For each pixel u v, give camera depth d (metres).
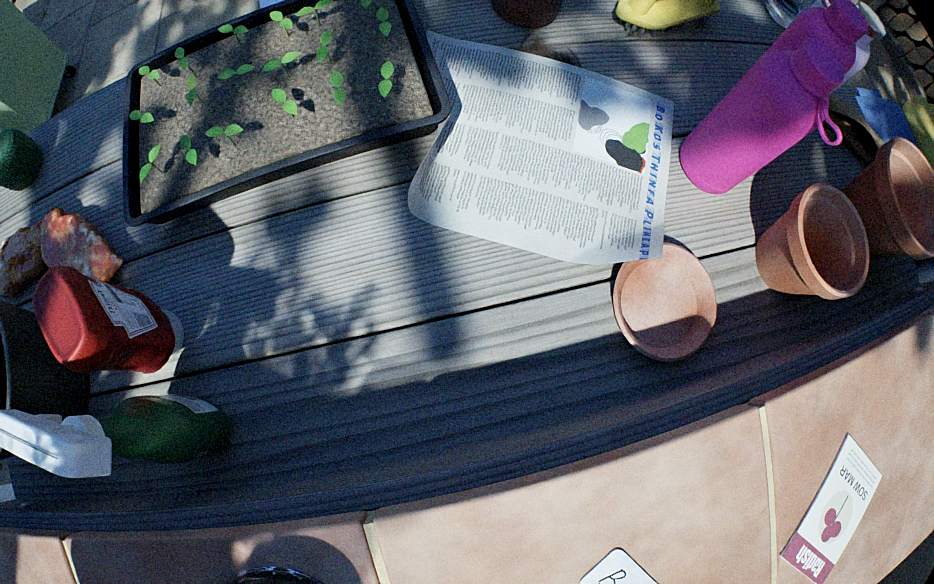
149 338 0.343
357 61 0.420
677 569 0.264
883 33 0.279
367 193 0.444
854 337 0.336
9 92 1.025
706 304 0.412
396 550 0.267
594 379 0.421
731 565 0.264
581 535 0.269
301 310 0.428
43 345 0.345
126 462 0.405
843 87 0.477
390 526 0.270
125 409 0.300
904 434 0.275
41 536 0.260
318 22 0.421
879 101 0.851
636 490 0.273
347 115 0.412
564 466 0.295
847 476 0.268
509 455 0.325
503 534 0.269
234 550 0.266
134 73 0.416
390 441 0.413
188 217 0.440
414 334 0.426
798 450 0.275
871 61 1.483
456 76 0.460
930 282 0.401
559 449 0.325
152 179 0.404
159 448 0.305
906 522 0.262
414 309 0.429
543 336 0.426
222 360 0.421
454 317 0.429
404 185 0.445
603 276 0.434
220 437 0.388
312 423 0.414
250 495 0.343
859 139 0.450
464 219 0.440
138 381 0.418
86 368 0.273
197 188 0.403
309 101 0.414
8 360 0.279
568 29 0.473
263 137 0.409
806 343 0.380
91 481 0.400
